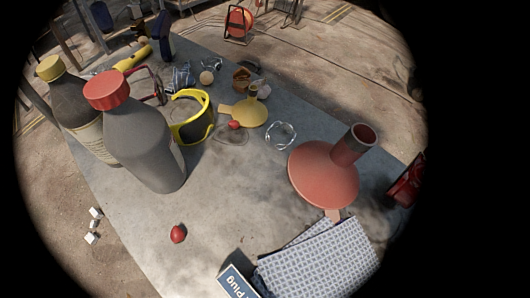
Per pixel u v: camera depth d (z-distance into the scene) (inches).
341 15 98.85
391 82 63.29
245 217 12.44
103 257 34.57
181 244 11.56
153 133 8.49
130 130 7.77
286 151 15.27
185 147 15.80
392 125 51.68
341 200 11.95
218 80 20.74
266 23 90.65
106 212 12.77
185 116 17.82
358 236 10.91
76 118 9.54
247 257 11.01
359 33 86.26
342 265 9.92
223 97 19.16
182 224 12.29
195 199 13.25
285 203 12.87
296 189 13.06
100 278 32.05
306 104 18.25
